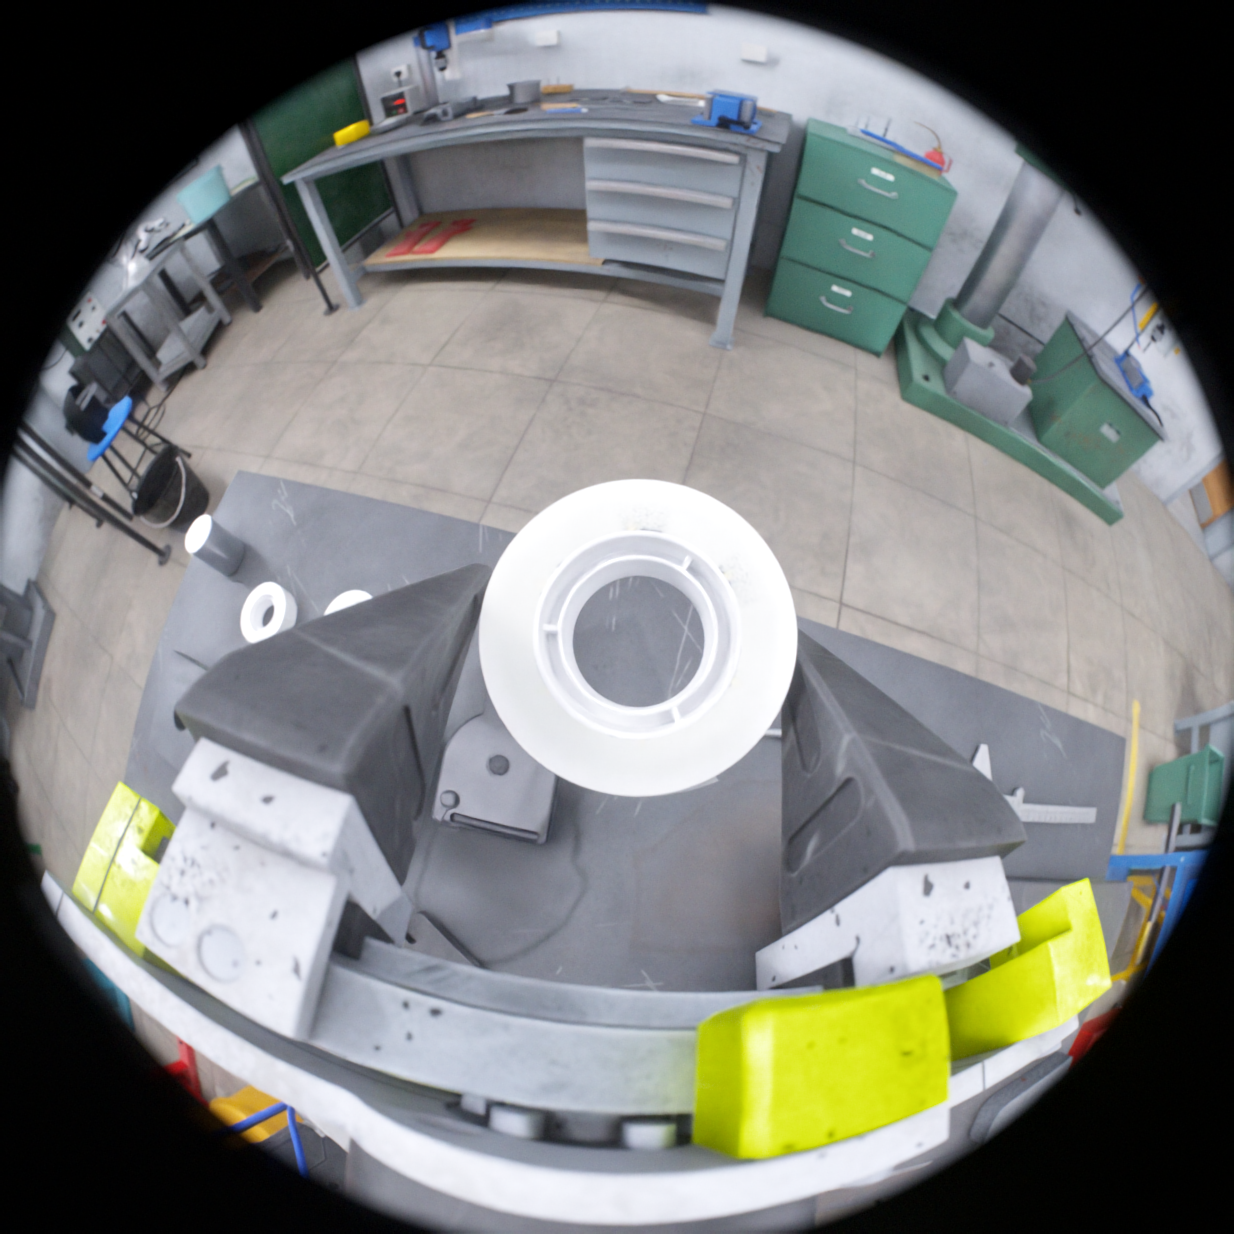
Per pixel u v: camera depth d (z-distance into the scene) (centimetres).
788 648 8.3
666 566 8.9
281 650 5.3
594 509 8.7
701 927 29.5
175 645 35.7
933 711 33.9
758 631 8.3
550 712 8.3
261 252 174.2
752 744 8.1
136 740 32.4
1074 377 99.8
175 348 147.3
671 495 8.7
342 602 34.9
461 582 8.5
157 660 35.1
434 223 158.0
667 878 30.7
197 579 37.9
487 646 8.5
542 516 8.8
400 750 5.8
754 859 31.0
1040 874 28.6
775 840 31.3
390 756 5.2
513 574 8.7
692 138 77.3
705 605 8.9
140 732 32.7
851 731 6.5
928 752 6.2
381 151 83.7
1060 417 112.4
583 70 88.0
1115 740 31.9
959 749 32.8
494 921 29.6
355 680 5.2
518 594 8.6
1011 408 121.1
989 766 31.7
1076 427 110.1
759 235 155.1
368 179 134.0
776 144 70.0
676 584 9.8
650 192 96.7
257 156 71.7
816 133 75.3
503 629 8.6
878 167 77.3
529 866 30.9
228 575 37.9
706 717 8.2
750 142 71.9
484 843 31.4
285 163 86.0
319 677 5.0
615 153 87.2
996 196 80.1
